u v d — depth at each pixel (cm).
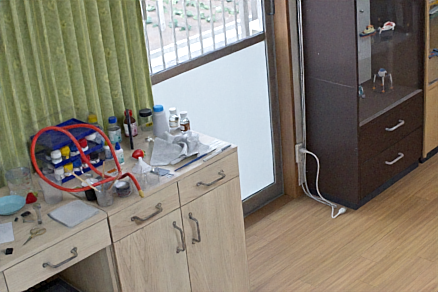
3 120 252.5
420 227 352.7
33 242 221.4
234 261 284.2
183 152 259.8
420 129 395.4
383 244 343.2
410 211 366.8
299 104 373.4
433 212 363.6
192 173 257.0
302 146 379.5
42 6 256.3
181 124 282.0
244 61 352.3
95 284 255.4
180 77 326.6
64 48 267.4
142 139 281.6
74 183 254.0
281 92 369.6
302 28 354.0
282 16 350.8
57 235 224.0
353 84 343.9
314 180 385.2
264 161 380.6
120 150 262.0
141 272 251.1
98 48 273.6
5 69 249.5
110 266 243.1
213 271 277.0
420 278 316.4
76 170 259.0
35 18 254.0
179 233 259.4
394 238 346.7
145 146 275.7
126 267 245.7
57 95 266.3
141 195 238.5
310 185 388.6
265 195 386.4
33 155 243.1
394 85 396.8
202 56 331.5
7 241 222.8
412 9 364.7
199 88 336.3
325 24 343.0
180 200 255.7
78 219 230.5
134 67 288.6
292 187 388.5
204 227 267.6
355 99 346.3
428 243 339.8
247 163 371.8
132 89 288.0
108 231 236.5
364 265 329.8
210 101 343.1
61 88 268.7
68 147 254.6
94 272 252.4
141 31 286.9
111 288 247.6
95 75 279.7
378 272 323.9
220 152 265.5
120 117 289.3
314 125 371.3
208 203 265.9
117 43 281.3
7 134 254.2
